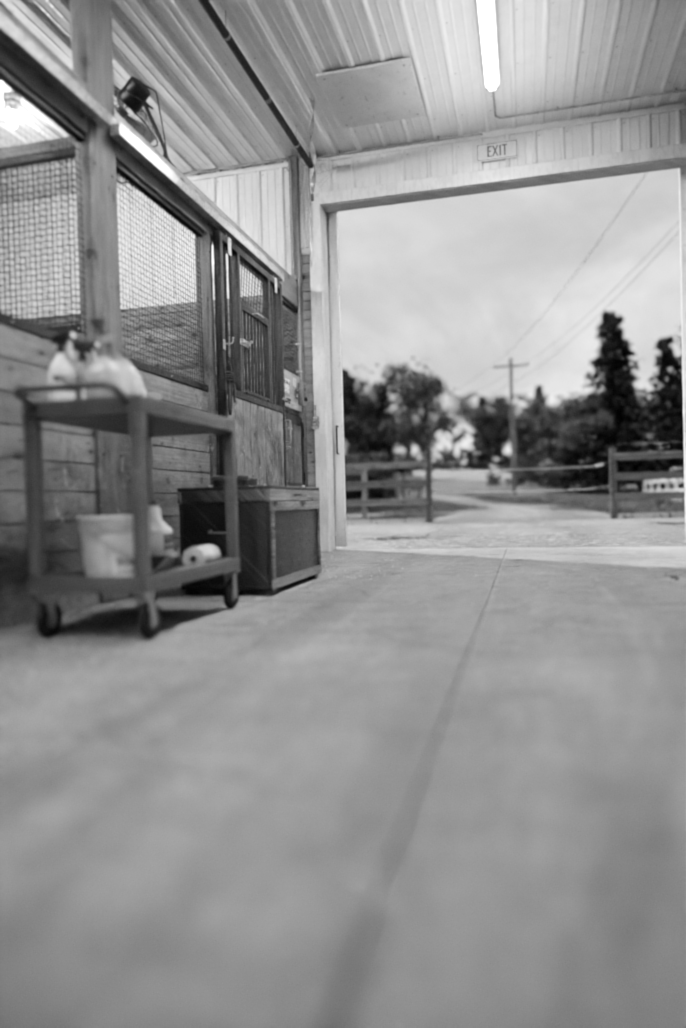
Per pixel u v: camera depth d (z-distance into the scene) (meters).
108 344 2.641
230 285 5.007
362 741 1.394
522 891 0.848
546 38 5.089
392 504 15.000
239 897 0.852
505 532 9.601
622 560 5.070
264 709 1.629
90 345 2.754
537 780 1.179
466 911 0.810
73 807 1.122
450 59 5.327
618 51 5.291
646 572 4.255
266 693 1.766
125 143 3.705
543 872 0.890
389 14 4.822
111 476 3.608
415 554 6.146
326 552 6.685
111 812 1.099
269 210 6.898
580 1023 0.634
